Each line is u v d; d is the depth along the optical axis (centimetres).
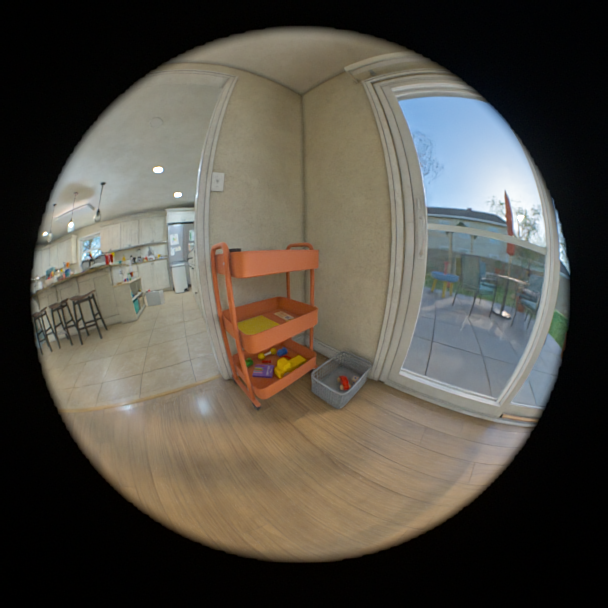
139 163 89.7
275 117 64.2
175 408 54.0
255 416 61.7
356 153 62.7
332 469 34.7
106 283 111.7
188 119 64.7
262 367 83.0
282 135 73.5
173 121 56.4
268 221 86.6
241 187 69.8
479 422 25.5
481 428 21.4
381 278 73.6
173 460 25.4
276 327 59.6
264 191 79.6
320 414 64.1
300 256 61.8
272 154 74.6
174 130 70.8
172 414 49.5
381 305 76.1
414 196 51.7
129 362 73.4
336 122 61.3
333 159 74.4
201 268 66.3
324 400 72.4
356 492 22.5
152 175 135.8
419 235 55.4
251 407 67.1
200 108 56.4
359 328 88.9
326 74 36.4
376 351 82.0
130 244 243.2
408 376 69.8
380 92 30.8
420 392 62.7
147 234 274.3
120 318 133.9
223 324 68.2
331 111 59.1
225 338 69.8
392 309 70.9
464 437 24.4
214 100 52.6
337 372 94.5
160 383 67.3
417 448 33.3
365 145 56.9
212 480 24.0
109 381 45.1
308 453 43.1
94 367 45.0
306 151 86.7
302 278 114.7
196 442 39.5
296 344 98.3
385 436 45.4
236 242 76.8
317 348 118.6
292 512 16.3
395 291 68.3
